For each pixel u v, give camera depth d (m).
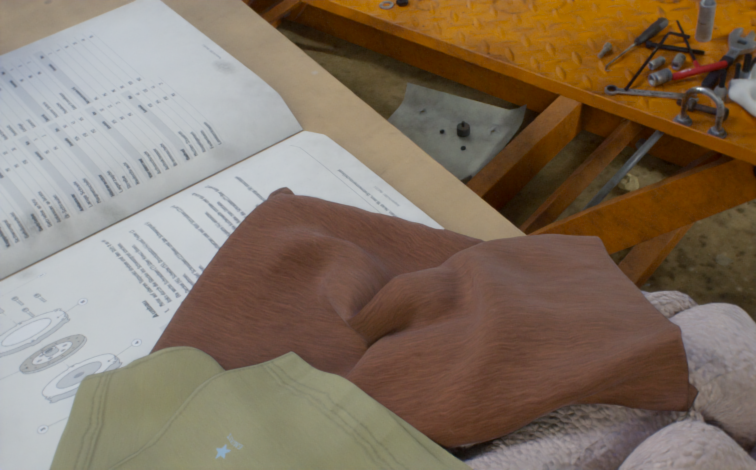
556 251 0.600
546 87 1.638
